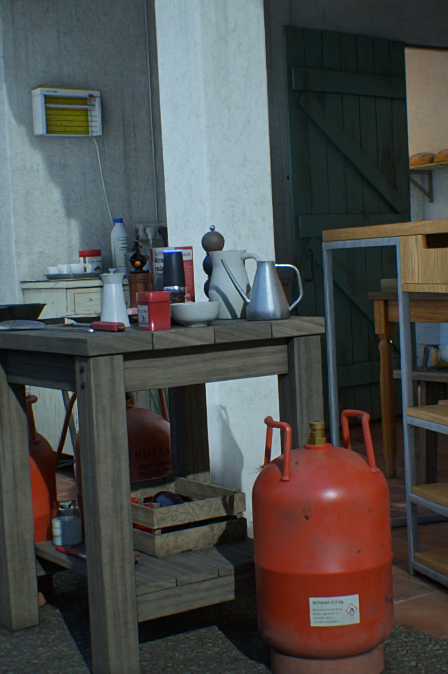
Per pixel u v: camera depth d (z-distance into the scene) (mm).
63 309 4888
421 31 6495
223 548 2895
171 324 2788
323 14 6111
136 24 5499
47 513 3157
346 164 6079
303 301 5877
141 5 5510
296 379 2784
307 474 2453
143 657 2717
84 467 2542
